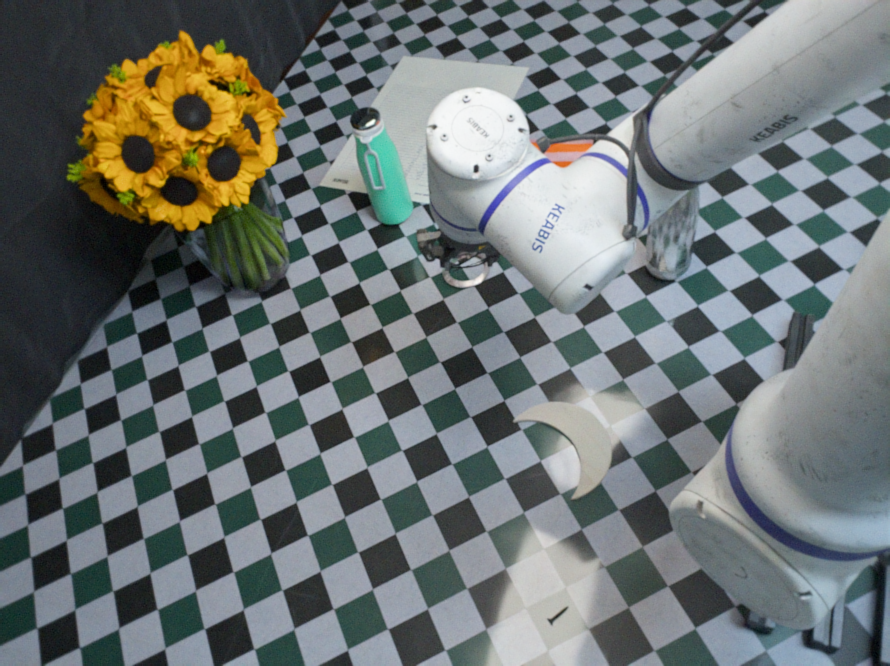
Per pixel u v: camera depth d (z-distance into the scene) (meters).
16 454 1.173
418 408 1.095
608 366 1.081
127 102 0.934
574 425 1.028
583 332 1.123
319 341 1.201
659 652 0.850
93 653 0.963
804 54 0.485
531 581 0.921
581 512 0.961
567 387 1.072
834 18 0.456
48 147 1.147
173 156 0.941
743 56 0.538
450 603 0.923
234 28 1.472
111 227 1.299
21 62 1.078
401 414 1.094
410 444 1.063
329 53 1.681
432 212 0.816
